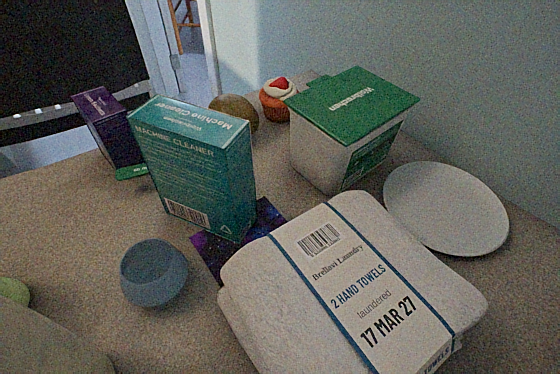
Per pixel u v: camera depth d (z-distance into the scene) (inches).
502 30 16.16
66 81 28.13
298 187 19.42
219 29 40.10
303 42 28.24
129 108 33.73
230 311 13.57
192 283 15.21
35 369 8.18
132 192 18.74
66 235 16.74
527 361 13.78
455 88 19.00
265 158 21.01
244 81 40.68
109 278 15.26
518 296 15.43
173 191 15.69
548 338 14.43
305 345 10.81
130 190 18.84
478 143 19.32
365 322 11.23
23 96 27.52
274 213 17.88
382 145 18.49
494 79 17.19
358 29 22.84
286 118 23.27
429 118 21.27
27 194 18.43
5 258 15.92
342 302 11.65
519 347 14.05
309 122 16.25
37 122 29.36
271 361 11.10
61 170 19.71
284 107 22.05
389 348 10.72
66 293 14.78
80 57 27.37
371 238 13.54
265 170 20.28
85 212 17.71
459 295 12.03
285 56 31.28
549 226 18.17
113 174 19.63
